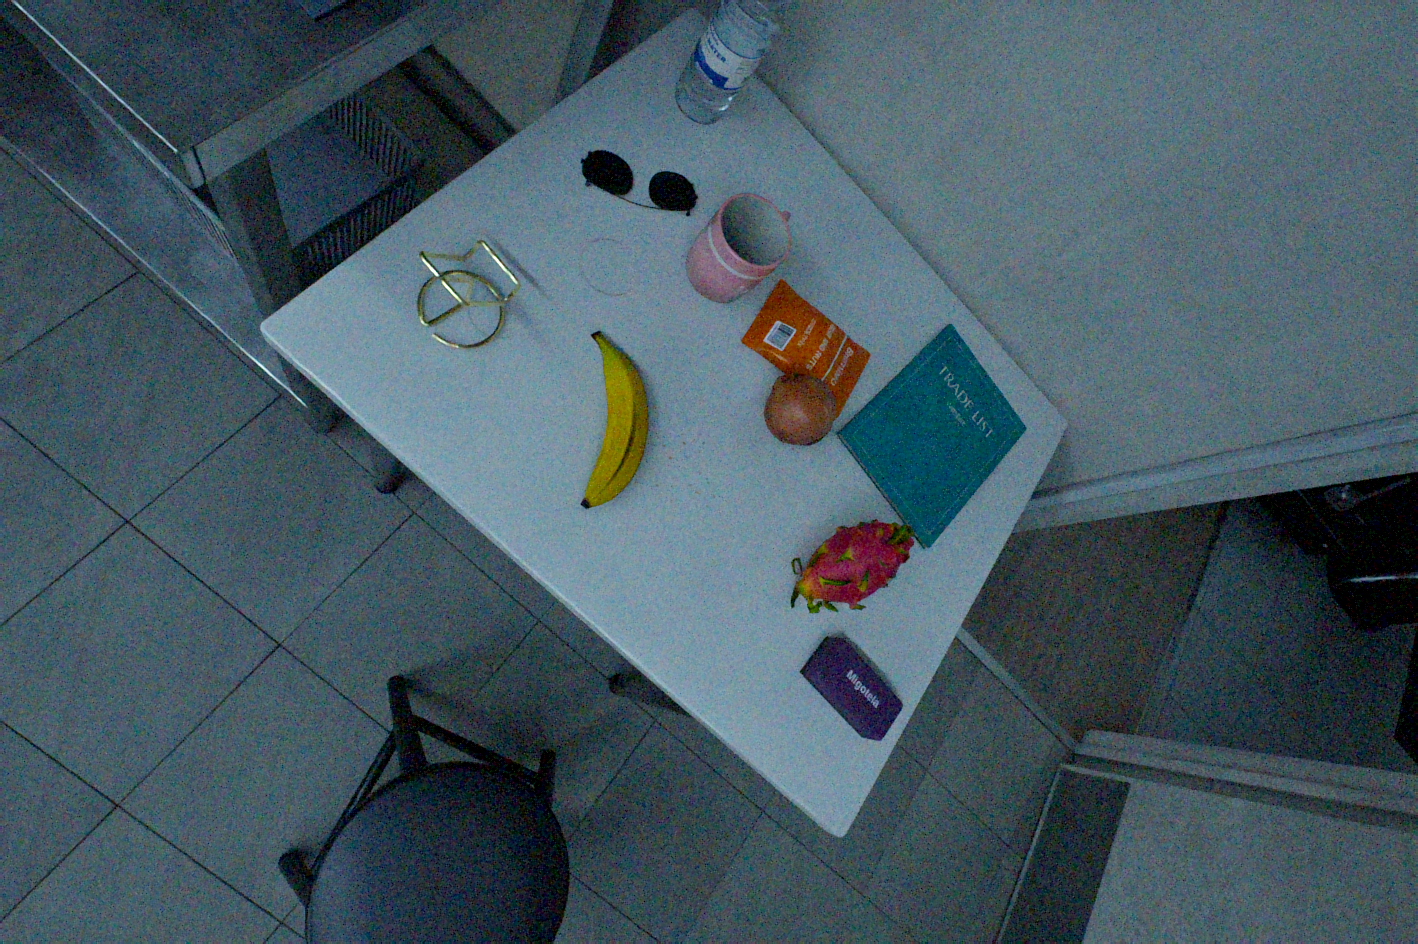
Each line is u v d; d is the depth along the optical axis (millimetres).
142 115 430
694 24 826
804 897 1451
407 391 617
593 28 860
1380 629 2458
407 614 1254
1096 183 722
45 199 1149
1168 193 687
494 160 692
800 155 853
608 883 1302
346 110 1093
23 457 1074
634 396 662
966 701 1713
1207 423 846
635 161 757
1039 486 1104
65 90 1018
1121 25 611
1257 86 585
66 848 1008
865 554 685
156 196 1041
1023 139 734
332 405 1270
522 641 1325
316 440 1248
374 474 1161
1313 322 692
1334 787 1315
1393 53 521
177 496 1148
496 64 1140
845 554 686
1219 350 771
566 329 688
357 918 768
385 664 1224
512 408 652
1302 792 1350
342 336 604
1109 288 797
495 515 628
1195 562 2171
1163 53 608
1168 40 599
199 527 1152
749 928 1392
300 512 1216
